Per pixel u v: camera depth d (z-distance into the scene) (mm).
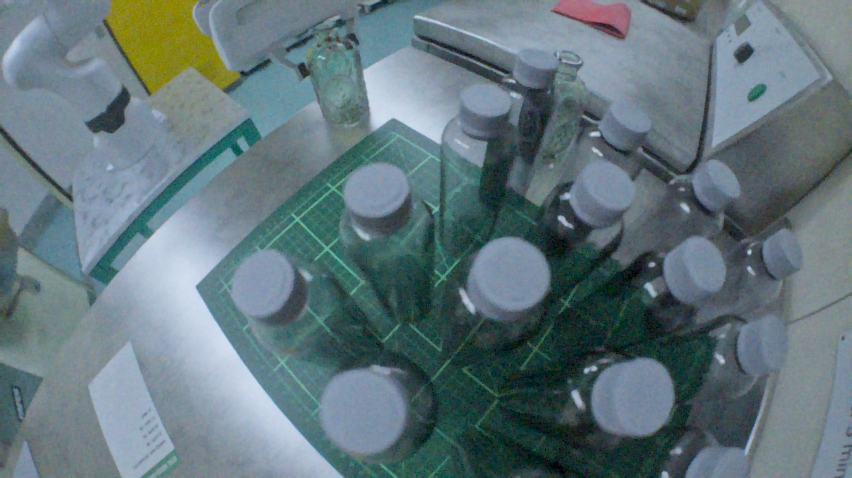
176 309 256
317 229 296
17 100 703
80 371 208
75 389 195
